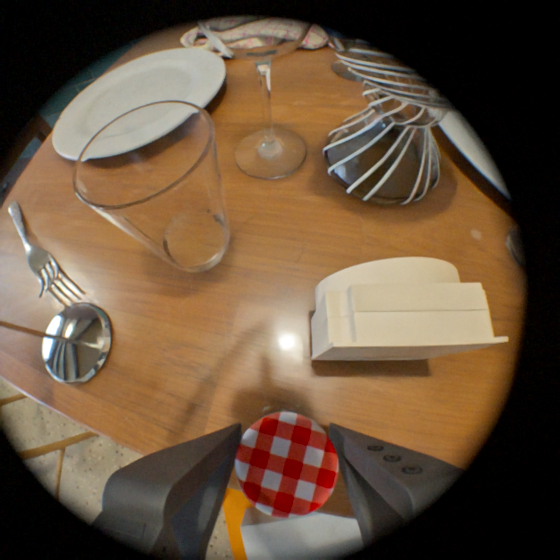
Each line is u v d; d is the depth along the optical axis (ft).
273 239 0.652
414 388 0.489
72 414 0.569
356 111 0.779
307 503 0.303
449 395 0.471
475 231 0.580
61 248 0.754
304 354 0.545
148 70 1.023
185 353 0.583
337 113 0.785
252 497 0.315
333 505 0.438
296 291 0.596
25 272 0.748
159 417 0.542
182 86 0.915
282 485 0.317
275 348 0.558
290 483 0.317
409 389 0.490
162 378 0.571
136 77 1.018
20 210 0.867
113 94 0.992
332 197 0.671
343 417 0.492
